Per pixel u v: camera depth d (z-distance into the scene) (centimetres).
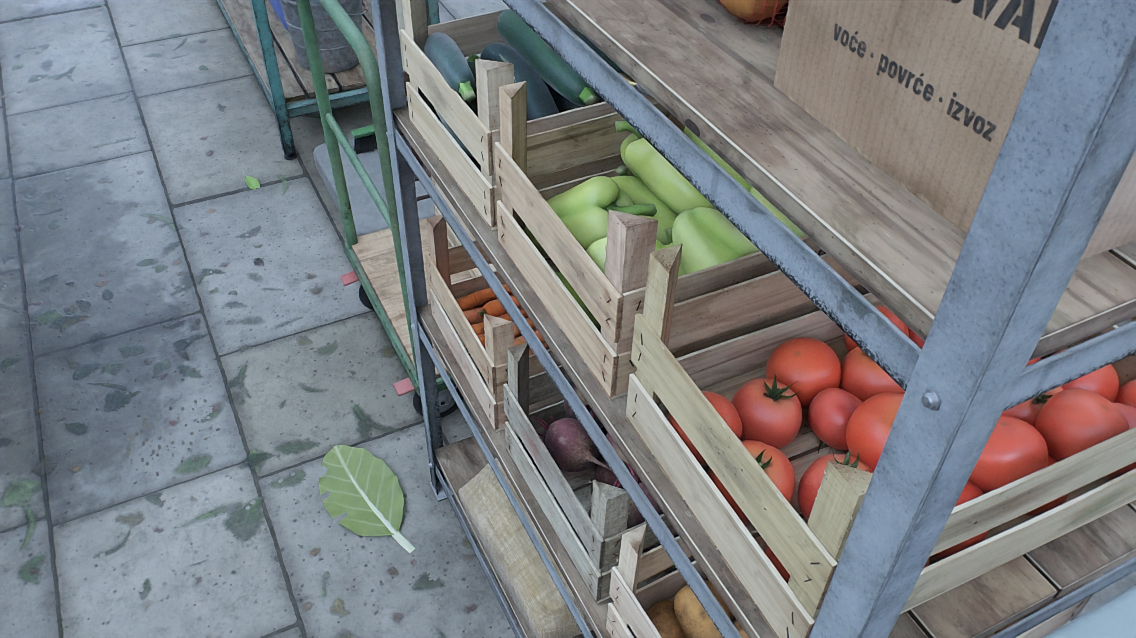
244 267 254.8
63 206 274.0
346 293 247.6
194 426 212.8
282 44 310.4
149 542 189.9
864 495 61.8
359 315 241.3
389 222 176.2
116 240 262.6
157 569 185.3
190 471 203.4
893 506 53.7
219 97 322.0
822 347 93.6
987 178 50.3
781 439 88.5
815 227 54.3
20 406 216.3
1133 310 49.7
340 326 238.1
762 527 74.1
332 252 260.3
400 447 209.3
